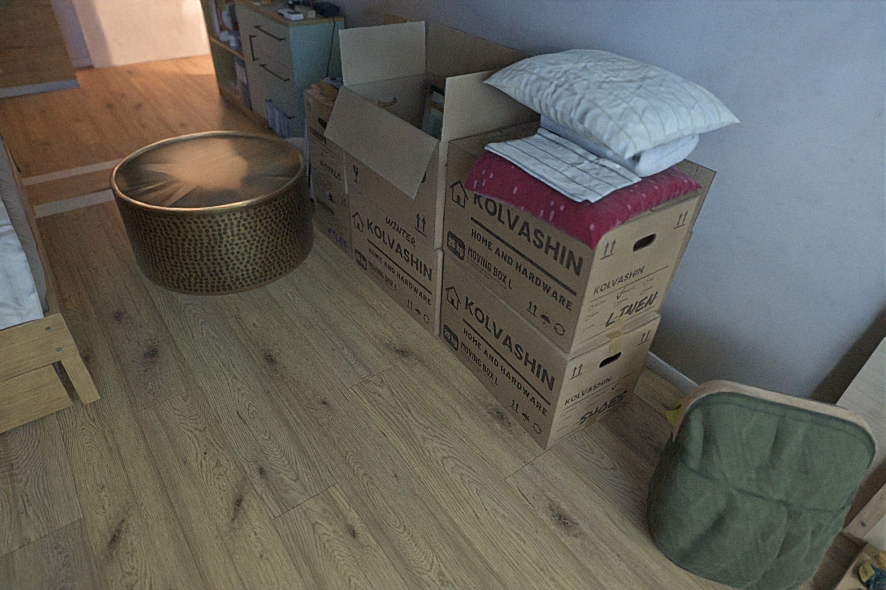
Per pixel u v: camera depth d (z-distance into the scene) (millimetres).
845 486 1207
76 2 4224
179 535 1450
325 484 1585
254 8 2997
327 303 2236
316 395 1848
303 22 2762
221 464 1624
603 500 1580
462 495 1575
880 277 1335
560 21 1825
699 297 1756
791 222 1457
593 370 1587
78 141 3384
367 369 1953
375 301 2259
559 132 1526
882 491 1381
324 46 2899
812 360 1535
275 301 2233
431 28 2083
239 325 2110
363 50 1998
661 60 1592
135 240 2170
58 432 1690
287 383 1886
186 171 2270
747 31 1387
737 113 1473
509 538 1479
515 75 1433
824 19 1252
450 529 1492
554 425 1643
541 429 1685
